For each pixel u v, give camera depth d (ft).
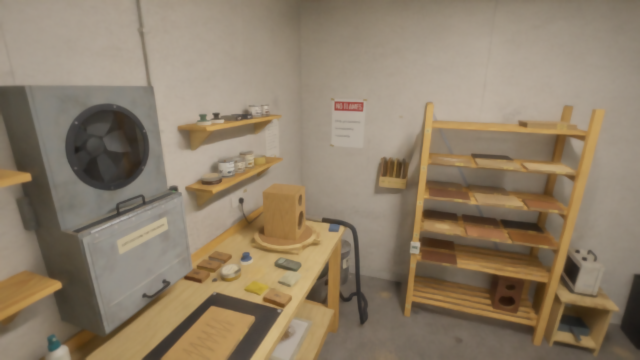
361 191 9.198
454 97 7.672
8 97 2.537
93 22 3.297
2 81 2.620
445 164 6.888
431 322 7.884
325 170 9.404
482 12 6.991
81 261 2.827
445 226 7.471
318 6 8.161
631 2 6.080
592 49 6.502
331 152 9.178
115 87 3.161
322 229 6.518
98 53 3.388
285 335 6.427
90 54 3.307
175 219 3.825
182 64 4.580
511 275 7.062
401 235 9.154
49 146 2.640
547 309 6.831
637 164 6.777
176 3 4.345
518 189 7.752
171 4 4.264
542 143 7.301
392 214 9.069
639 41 6.203
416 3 7.385
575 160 7.165
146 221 3.408
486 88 7.384
